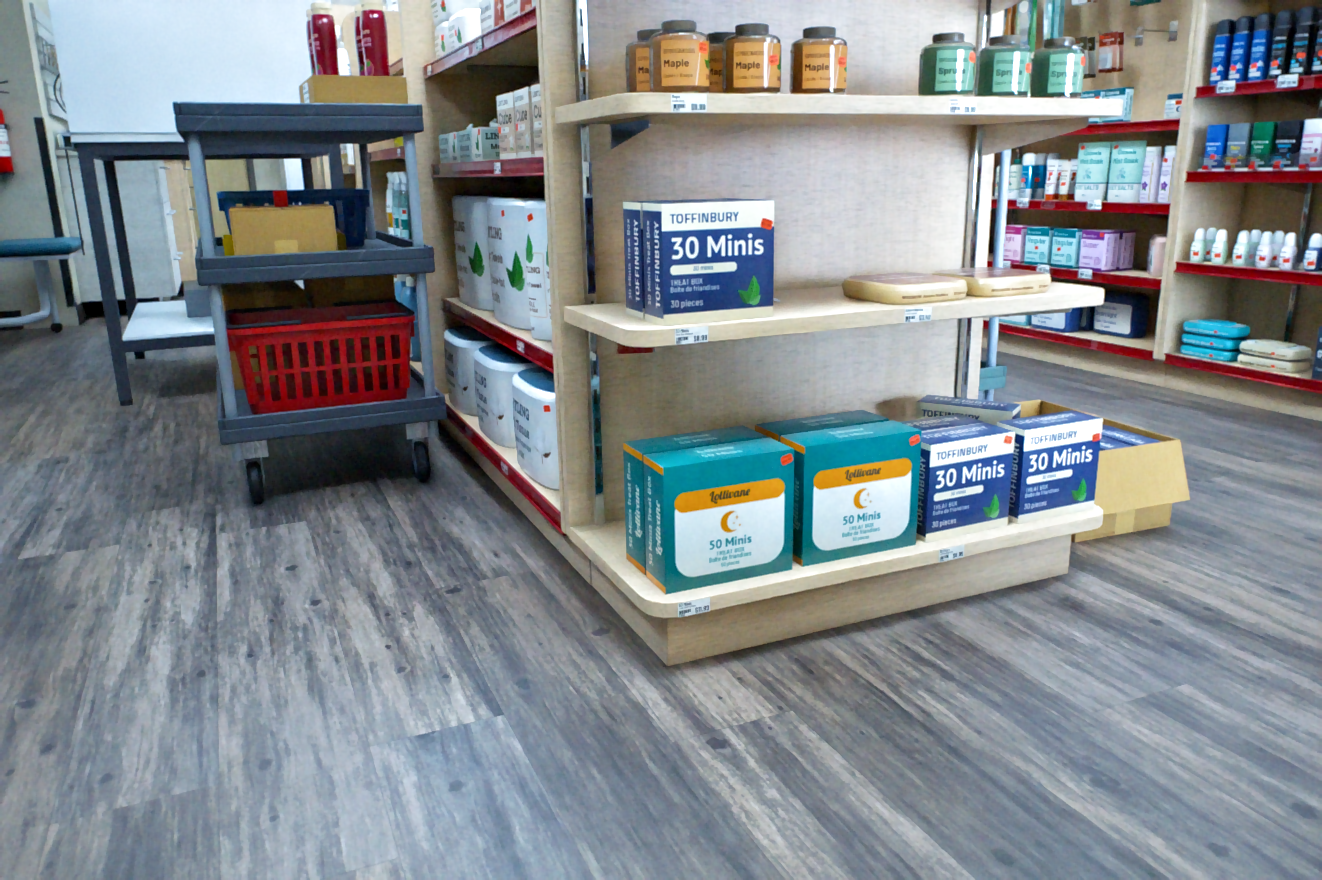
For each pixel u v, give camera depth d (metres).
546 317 1.993
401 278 3.472
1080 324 3.700
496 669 1.503
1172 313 3.206
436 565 1.908
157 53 3.109
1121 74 3.583
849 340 1.878
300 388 2.290
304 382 2.524
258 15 3.202
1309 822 1.121
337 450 2.725
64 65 3.015
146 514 2.232
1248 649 1.520
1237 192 3.197
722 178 1.692
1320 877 1.035
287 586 1.823
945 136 1.858
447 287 2.742
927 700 1.392
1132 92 3.274
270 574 1.880
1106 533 1.985
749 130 1.692
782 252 1.774
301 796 1.203
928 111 1.455
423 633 1.626
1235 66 2.911
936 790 1.191
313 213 2.171
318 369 2.292
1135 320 3.488
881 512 1.570
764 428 1.594
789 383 1.845
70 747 1.317
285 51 3.258
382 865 1.080
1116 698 1.388
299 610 1.721
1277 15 3.043
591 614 1.684
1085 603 1.689
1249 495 2.217
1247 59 2.898
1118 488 1.927
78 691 1.462
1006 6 1.769
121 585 1.842
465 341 2.498
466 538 2.047
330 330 2.273
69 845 1.122
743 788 1.202
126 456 2.706
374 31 2.147
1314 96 2.918
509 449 2.222
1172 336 3.231
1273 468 2.407
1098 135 3.708
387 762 1.270
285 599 1.767
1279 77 2.774
